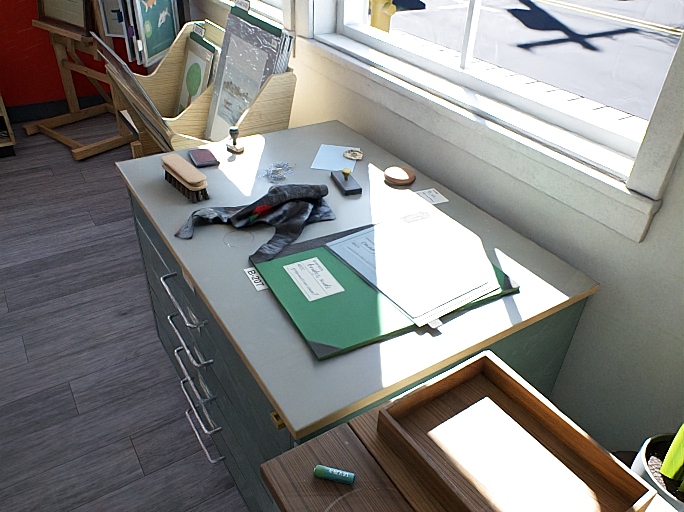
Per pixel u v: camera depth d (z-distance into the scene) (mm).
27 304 2118
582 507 652
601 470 684
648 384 1139
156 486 1521
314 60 1872
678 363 1069
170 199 1307
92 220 2632
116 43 3642
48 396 1760
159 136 1945
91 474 1542
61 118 3504
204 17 2648
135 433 1659
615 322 1164
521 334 1048
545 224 1249
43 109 3600
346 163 1505
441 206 1332
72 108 3548
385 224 1225
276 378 860
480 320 993
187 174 1286
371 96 1652
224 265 1099
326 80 1870
